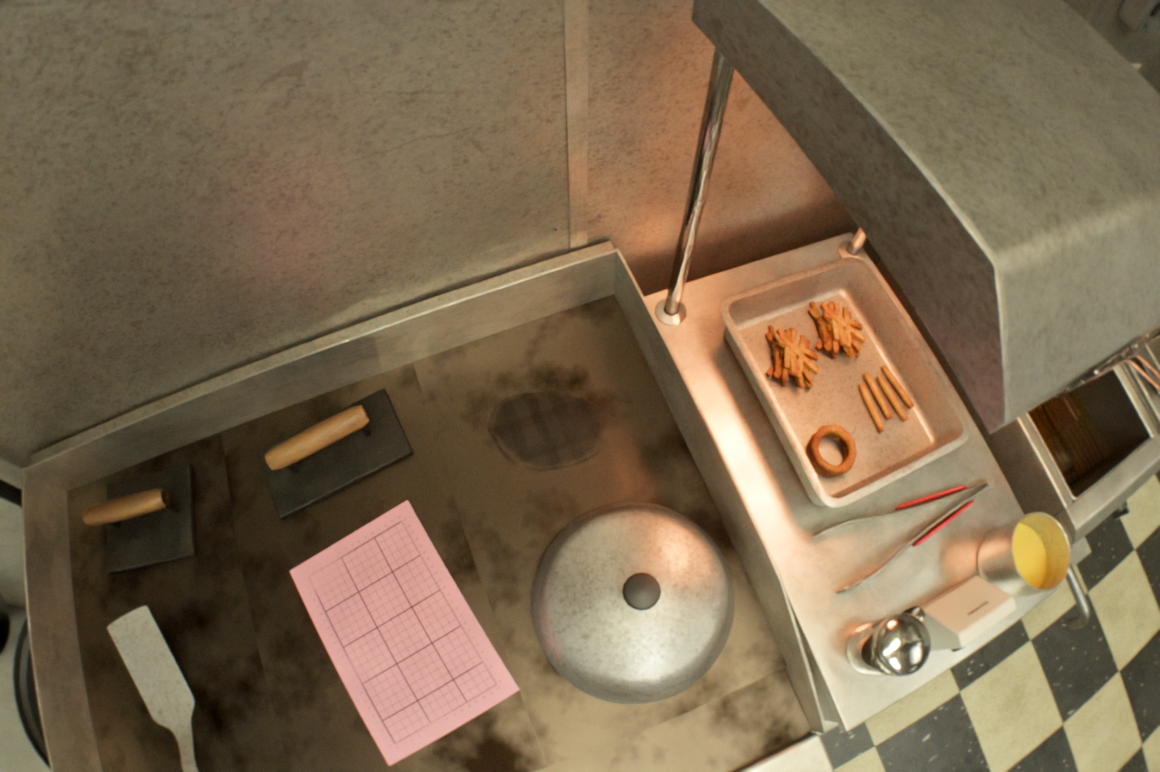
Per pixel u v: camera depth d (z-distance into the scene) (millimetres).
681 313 889
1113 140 329
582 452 782
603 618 627
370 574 717
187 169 483
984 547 713
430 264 738
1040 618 1465
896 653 591
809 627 700
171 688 641
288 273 654
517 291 794
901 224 338
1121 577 1487
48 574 659
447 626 689
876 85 337
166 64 390
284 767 615
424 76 507
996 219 289
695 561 659
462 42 490
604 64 565
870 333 873
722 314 819
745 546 684
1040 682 1382
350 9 422
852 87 335
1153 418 800
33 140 376
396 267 719
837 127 361
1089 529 703
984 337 300
